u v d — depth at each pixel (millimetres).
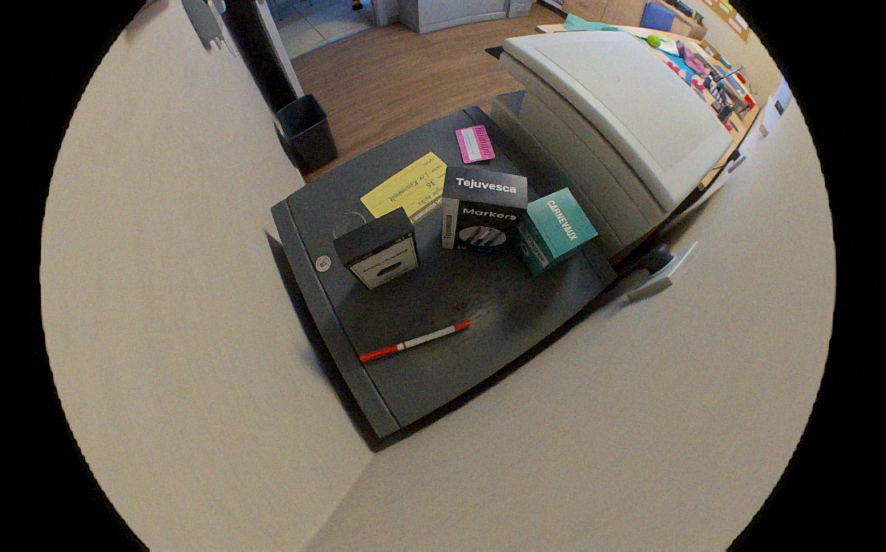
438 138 463
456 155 453
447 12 1661
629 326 227
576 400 169
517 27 1847
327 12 2025
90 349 57
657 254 262
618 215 394
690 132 325
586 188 431
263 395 216
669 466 58
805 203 57
